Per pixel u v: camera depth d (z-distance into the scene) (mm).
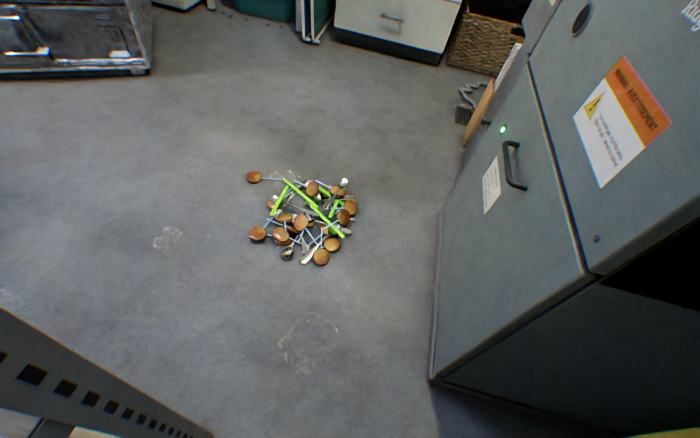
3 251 828
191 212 980
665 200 291
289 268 909
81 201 951
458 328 671
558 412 713
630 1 416
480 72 1824
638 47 378
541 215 482
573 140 455
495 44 1701
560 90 528
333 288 890
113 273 831
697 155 274
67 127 1129
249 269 890
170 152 1122
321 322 827
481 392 736
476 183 809
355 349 797
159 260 871
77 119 1160
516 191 583
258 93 1413
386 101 1514
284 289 868
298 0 1701
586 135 428
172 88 1350
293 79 1522
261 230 951
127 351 726
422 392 757
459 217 869
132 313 777
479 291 620
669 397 536
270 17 1873
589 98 444
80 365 231
